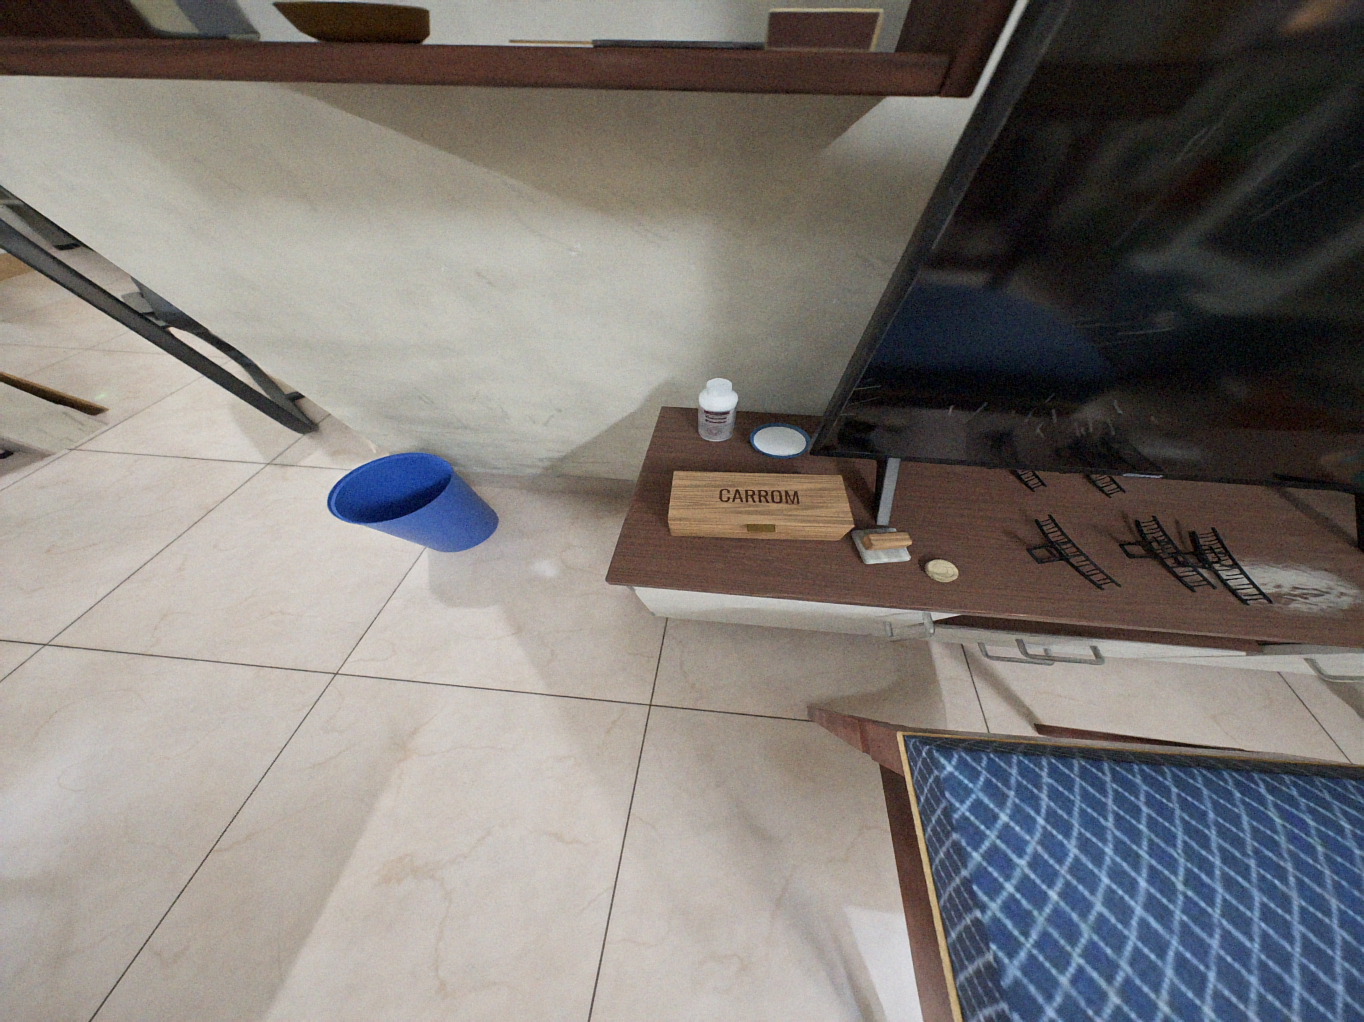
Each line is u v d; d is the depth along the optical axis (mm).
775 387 589
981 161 183
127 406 1244
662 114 308
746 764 641
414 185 372
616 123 316
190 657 741
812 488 413
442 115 321
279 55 192
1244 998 205
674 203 367
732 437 536
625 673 732
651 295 461
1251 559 416
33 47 198
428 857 563
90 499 992
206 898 533
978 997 237
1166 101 160
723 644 769
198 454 1104
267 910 527
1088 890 233
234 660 738
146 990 481
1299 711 703
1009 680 731
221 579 849
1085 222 203
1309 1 135
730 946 510
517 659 746
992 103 167
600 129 320
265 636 769
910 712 694
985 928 236
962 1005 251
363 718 678
